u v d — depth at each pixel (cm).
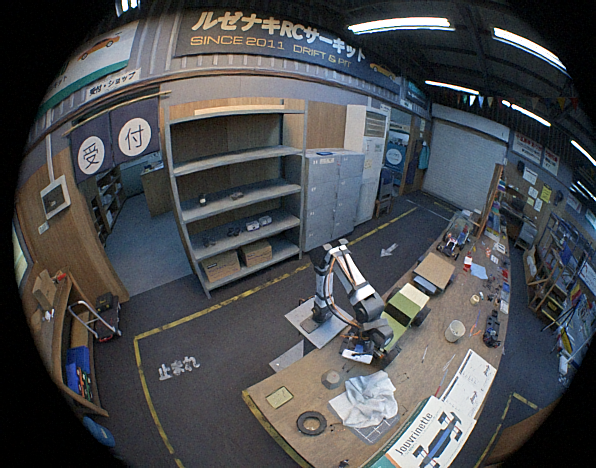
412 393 53.8
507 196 311.9
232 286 195.0
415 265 126.4
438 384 54.4
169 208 331.9
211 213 144.2
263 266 207.0
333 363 69.9
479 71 191.4
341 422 46.1
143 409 57.6
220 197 168.3
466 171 391.2
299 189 192.8
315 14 128.8
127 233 254.3
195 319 152.0
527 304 147.6
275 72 152.2
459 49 163.0
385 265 238.2
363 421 45.0
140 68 69.3
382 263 241.4
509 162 280.1
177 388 89.7
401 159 478.2
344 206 251.3
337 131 244.6
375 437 38.9
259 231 193.6
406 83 287.3
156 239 250.1
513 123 228.1
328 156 196.5
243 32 105.6
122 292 137.5
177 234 267.1
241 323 158.2
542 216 226.4
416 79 299.5
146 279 179.2
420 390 54.1
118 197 331.5
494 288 100.5
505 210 294.3
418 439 29.3
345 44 171.9
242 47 116.0
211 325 150.5
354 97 232.6
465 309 89.3
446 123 386.2
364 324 51.1
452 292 102.6
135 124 94.1
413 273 111.2
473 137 339.8
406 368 65.0
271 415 48.0
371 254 256.6
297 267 229.1
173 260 216.4
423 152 429.4
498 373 86.9
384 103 275.6
